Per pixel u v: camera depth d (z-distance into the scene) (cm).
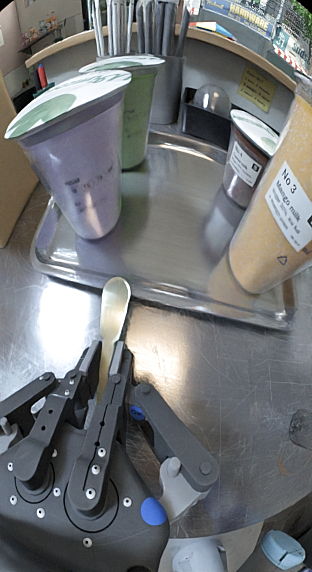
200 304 13.7
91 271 15.3
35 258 14.0
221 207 19.2
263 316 13.9
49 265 13.9
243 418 13.0
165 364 14.2
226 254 17.3
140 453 11.9
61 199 10.5
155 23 10.4
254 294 16.2
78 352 13.9
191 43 16.2
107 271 15.7
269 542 6.3
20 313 14.3
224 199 19.7
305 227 6.4
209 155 21.6
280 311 15.6
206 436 12.5
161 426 6.4
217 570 8.6
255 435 12.4
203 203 19.0
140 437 12.3
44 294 15.1
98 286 13.7
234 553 13.5
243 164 14.0
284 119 21.7
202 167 21.2
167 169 20.4
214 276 16.4
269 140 11.6
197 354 14.6
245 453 11.9
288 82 12.2
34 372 12.9
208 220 18.3
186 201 18.9
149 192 18.9
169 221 17.9
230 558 12.9
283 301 15.9
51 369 13.2
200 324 15.3
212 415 13.1
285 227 7.8
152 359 14.3
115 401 7.6
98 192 11.2
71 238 16.7
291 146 5.2
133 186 19.1
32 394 6.7
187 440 5.8
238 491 10.6
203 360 14.5
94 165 9.0
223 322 15.5
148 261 16.4
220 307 13.8
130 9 7.4
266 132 12.3
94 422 5.8
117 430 6.1
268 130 12.8
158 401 7.7
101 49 13.0
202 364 14.4
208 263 16.8
